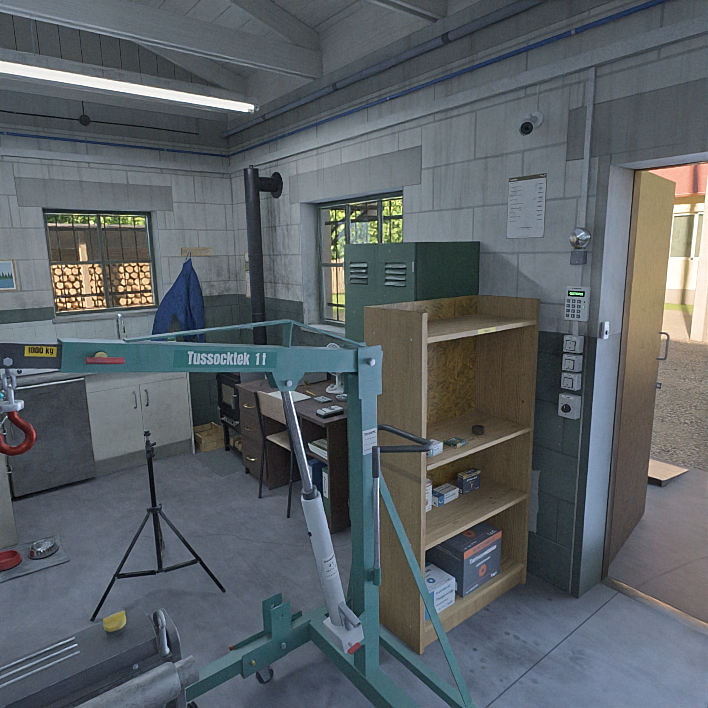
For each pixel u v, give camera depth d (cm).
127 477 414.3
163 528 336.4
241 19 374.4
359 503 179.9
